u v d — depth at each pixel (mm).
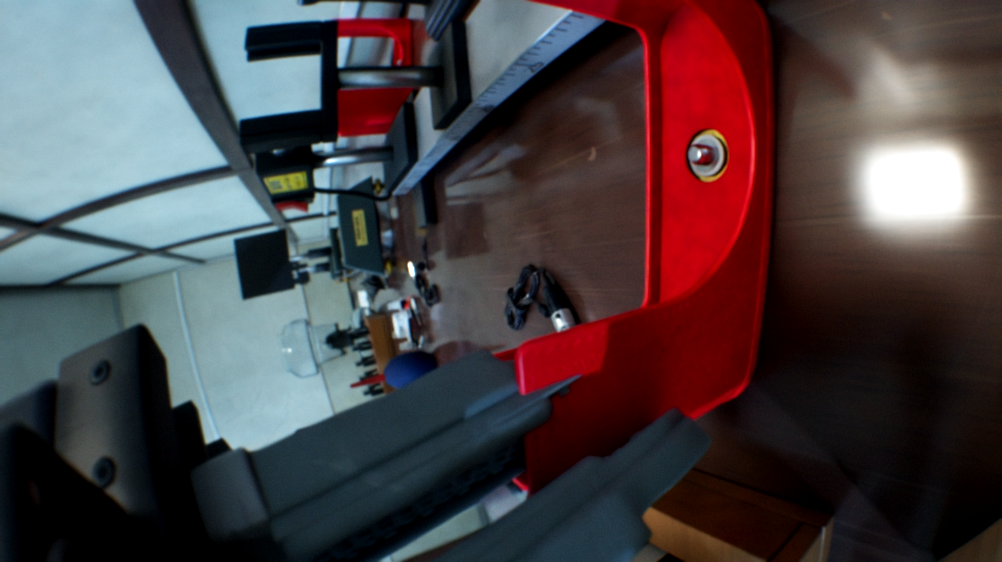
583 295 184
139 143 488
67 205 478
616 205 153
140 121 421
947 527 70
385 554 60
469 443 58
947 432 71
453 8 215
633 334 80
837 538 100
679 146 116
